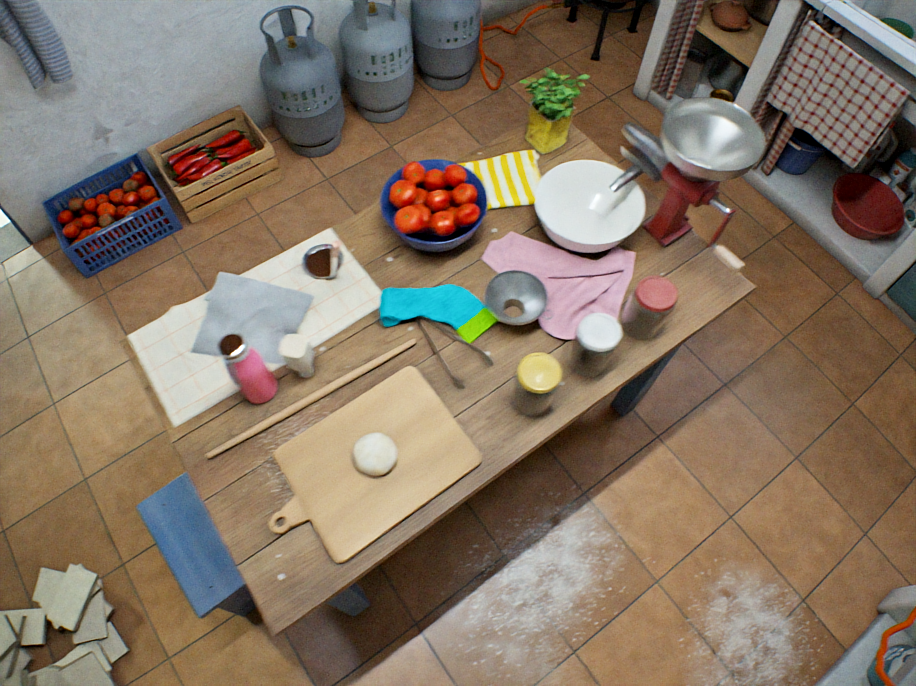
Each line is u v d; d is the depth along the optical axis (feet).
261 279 4.857
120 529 6.363
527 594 6.072
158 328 4.643
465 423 4.289
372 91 8.512
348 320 4.682
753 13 7.962
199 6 7.152
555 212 5.120
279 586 3.794
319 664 5.781
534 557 6.239
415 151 8.879
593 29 10.179
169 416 4.318
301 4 7.975
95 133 7.546
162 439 6.833
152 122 7.945
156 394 4.400
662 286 4.293
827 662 5.707
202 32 7.437
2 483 6.567
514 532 6.354
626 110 9.263
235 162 7.946
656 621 5.952
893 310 7.558
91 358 7.308
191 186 7.788
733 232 8.177
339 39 8.151
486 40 10.035
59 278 7.856
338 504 3.974
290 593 3.775
